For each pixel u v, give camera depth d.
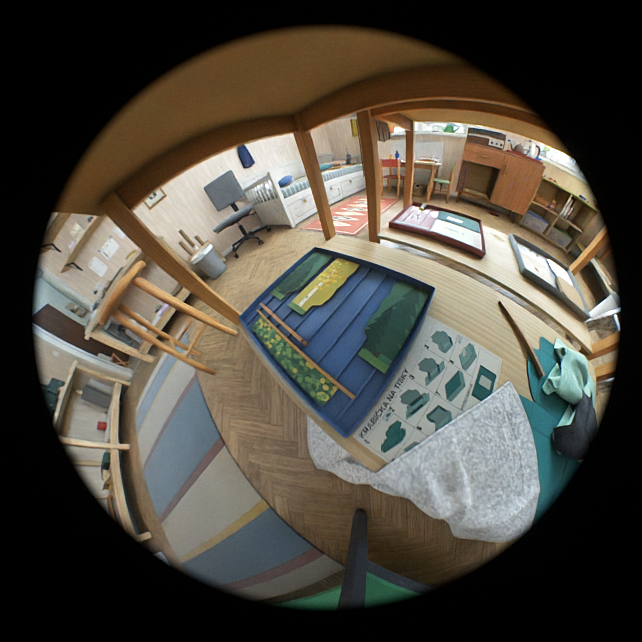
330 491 0.270
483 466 0.101
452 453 0.145
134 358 1.171
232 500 0.251
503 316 0.239
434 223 0.503
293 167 1.468
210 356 0.691
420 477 0.138
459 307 0.300
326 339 0.352
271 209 1.297
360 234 0.953
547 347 0.134
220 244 1.459
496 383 0.178
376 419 0.233
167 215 0.793
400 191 1.490
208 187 0.909
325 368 0.313
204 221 1.153
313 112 0.176
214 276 1.224
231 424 0.455
